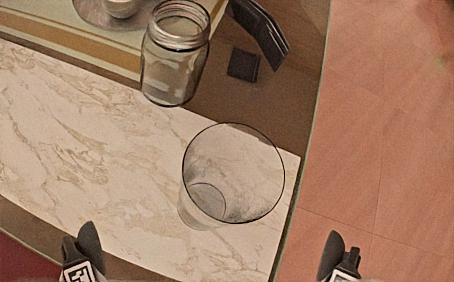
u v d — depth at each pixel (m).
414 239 1.313
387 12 2.043
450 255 1.341
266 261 0.356
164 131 0.386
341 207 1.273
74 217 0.318
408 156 1.500
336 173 1.331
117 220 0.331
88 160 0.347
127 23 0.437
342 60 1.628
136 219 0.337
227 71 0.443
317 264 1.149
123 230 0.329
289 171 0.409
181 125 0.395
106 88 0.388
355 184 1.336
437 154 1.586
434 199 1.447
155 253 0.328
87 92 0.379
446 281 1.271
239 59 0.458
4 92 0.345
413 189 1.426
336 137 1.405
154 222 0.341
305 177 1.283
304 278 1.114
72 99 0.370
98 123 0.368
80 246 0.171
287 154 0.418
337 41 1.684
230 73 0.443
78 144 0.351
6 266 0.502
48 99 0.360
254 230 0.367
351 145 1.413
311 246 1.173
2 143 0.321
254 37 0.483
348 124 1.456
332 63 1.593
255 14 0.448
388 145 1.484
